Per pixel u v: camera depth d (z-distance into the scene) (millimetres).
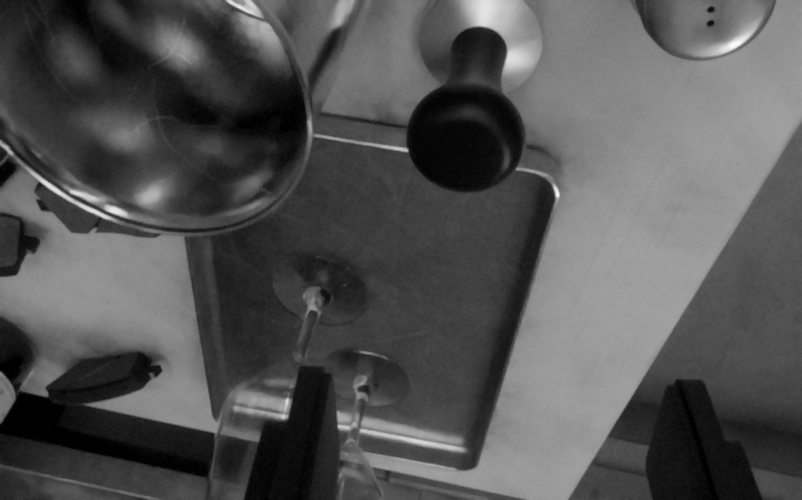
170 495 640
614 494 1704
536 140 390
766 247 1525
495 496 1658
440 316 490
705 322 1697
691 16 221
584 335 486
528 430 568
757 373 1786
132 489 639
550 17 343
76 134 255
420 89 380
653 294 452
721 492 137
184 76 309
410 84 378
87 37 275
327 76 235
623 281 448
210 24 341
